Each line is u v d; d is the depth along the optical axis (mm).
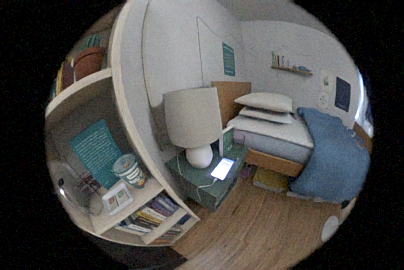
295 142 512
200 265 209
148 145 474
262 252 252
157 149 528
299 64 744
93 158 166
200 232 549
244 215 666
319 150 360
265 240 368
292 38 532
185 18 301
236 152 621
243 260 223
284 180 790
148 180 273
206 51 583
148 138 466
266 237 394
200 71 616
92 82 67
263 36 790
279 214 568
